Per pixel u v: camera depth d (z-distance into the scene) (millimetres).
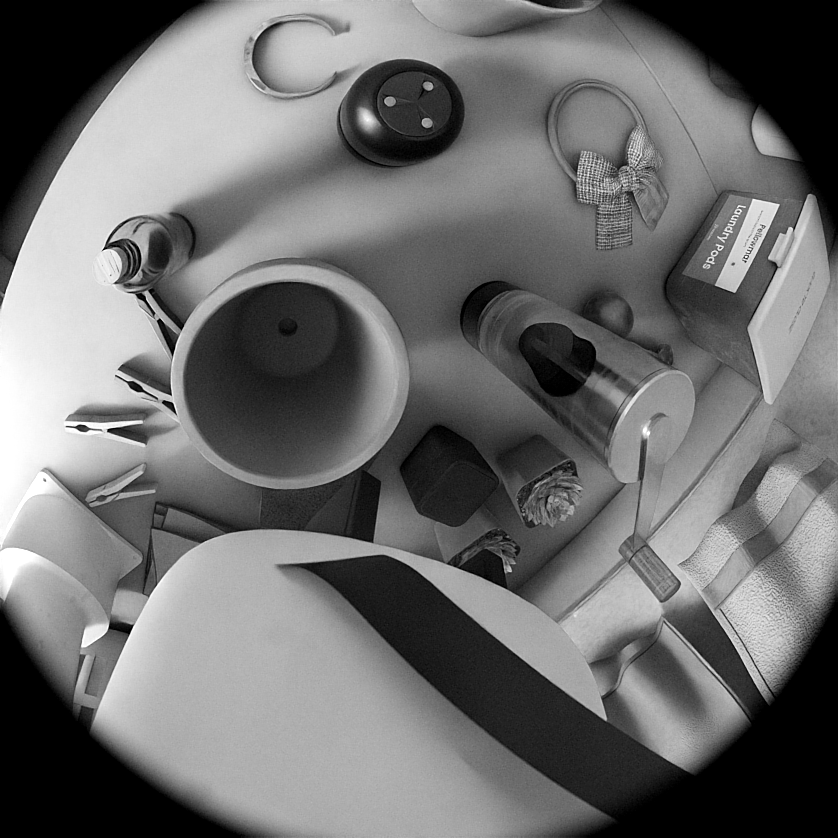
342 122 177
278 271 151
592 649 379
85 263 191
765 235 236
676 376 147
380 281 263
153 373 242
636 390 146
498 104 221
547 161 250
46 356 204
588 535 454
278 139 199
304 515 300
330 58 179
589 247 292
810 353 318
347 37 173
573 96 226
